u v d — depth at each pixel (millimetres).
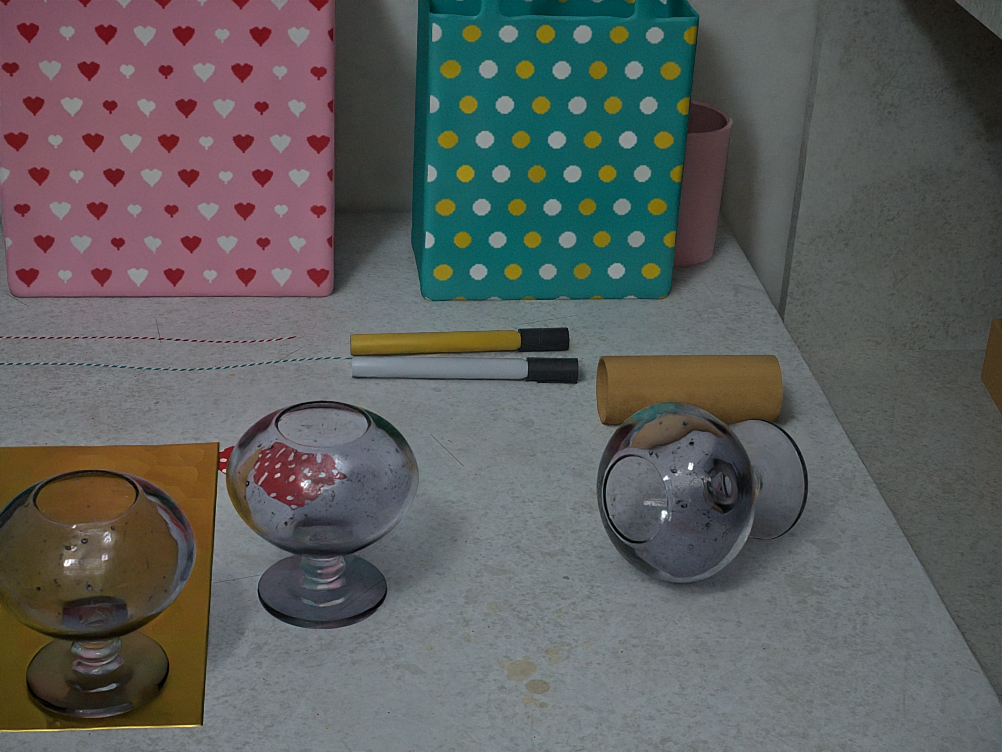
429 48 1058
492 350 1073
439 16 1046
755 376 993
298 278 1124
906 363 1313
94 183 1078
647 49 1073
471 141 1086
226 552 869
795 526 916
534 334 1073
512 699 777
